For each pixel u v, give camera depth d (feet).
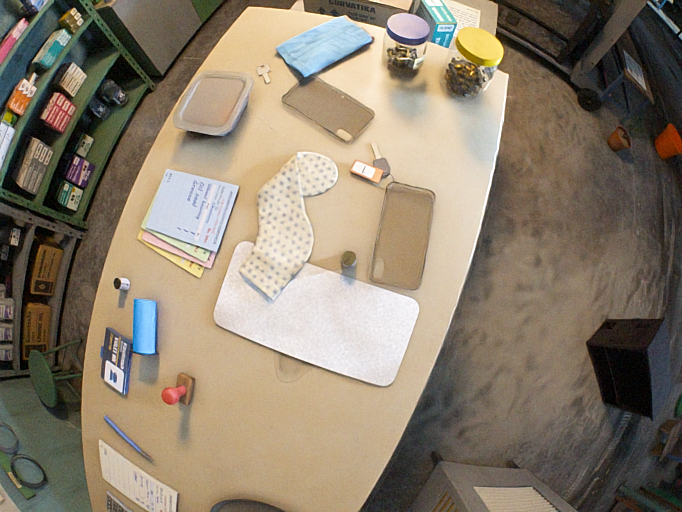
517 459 3.827
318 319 1.452
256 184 1.579
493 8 2.399
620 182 4.596
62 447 2.337
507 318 4.270
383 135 1.608
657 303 4.128
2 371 2.379
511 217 4.521
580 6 2.900
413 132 1.609
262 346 1.446
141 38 3.821
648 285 4.215
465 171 1.568
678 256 4.262
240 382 1.416
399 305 1.454
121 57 4.353
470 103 1.639
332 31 1.689
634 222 4.452
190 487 1.293
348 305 1.460
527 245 4.443
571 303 4.260
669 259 4.270
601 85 4.608
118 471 1.253
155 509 1.204
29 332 3.349
